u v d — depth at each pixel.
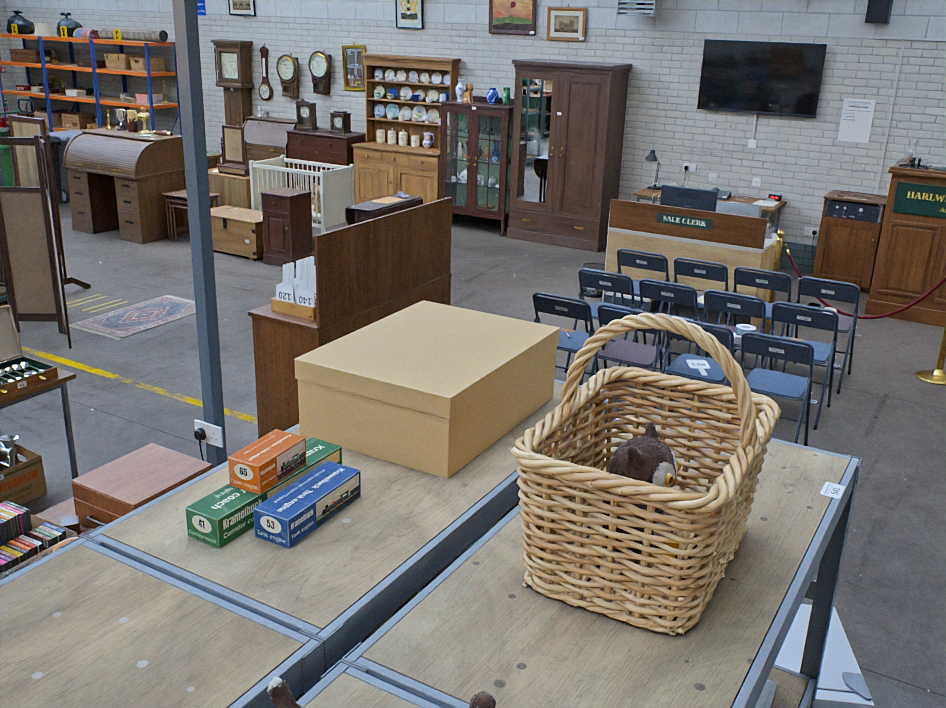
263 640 1.090
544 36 10.945
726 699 1.038
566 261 10.358
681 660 1.098
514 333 1.706
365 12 12.102
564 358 7.489
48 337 7.649
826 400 6.808
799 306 6.238
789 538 1.359
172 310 8.360
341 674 1.060
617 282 6.899
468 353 1.602
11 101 16.108
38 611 1.130
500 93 11.445
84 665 1.041
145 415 6.270
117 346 7.492
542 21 10.907
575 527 1.141
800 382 5.877
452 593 1.212
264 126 13.114
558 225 10.947
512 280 9.585
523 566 1.274
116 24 14.458
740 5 9.747
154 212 10.673
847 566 4.763
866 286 9.407
